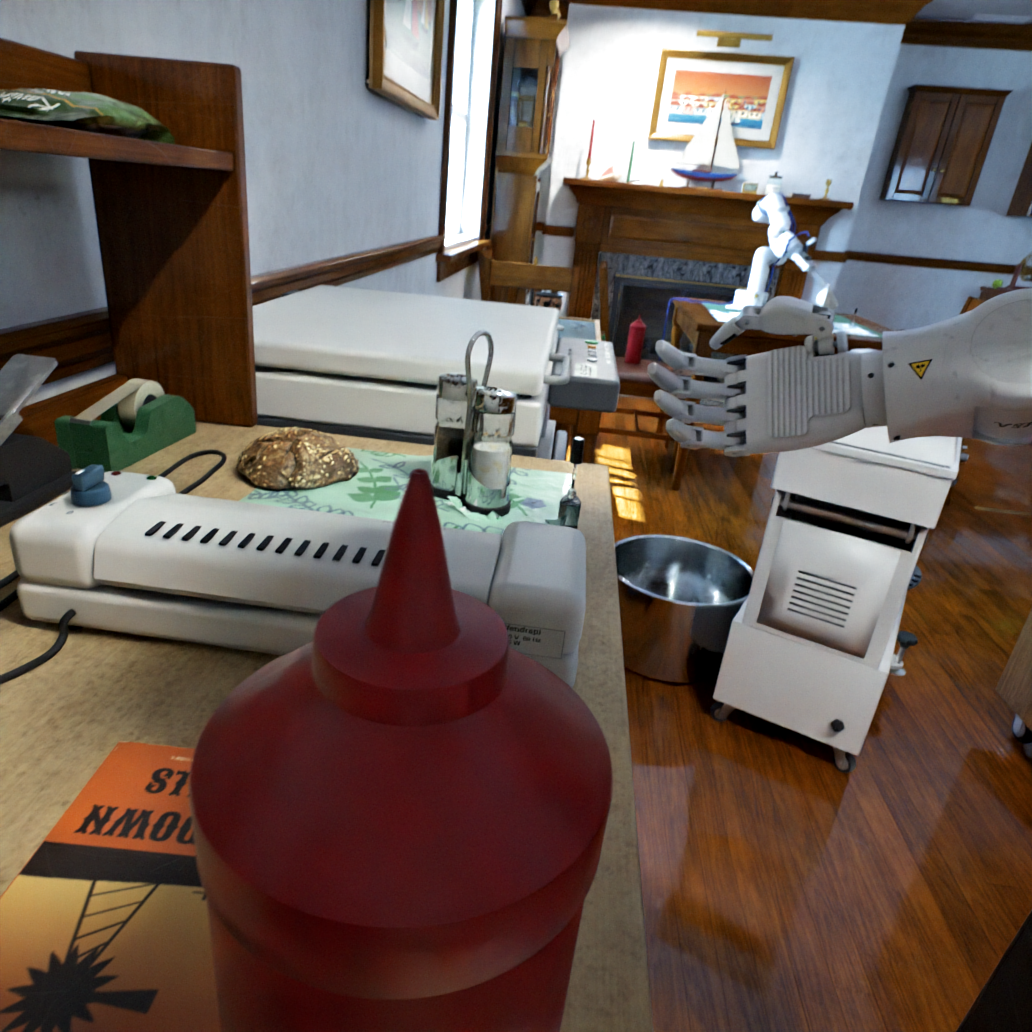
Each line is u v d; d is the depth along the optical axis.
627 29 4.521
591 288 5.102
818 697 1.673
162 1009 0.245
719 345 0.566
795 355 0.544
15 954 0.258
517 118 4.072
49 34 0.742
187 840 0.307
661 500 3.248
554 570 0.446
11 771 0.362
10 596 0.495
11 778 0.358
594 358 1.206
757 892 1.398
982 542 3.107
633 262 5.033
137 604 0.453
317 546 0.453
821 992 1.227
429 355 0.886
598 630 0.530
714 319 3.223
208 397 0.869
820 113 4.582
